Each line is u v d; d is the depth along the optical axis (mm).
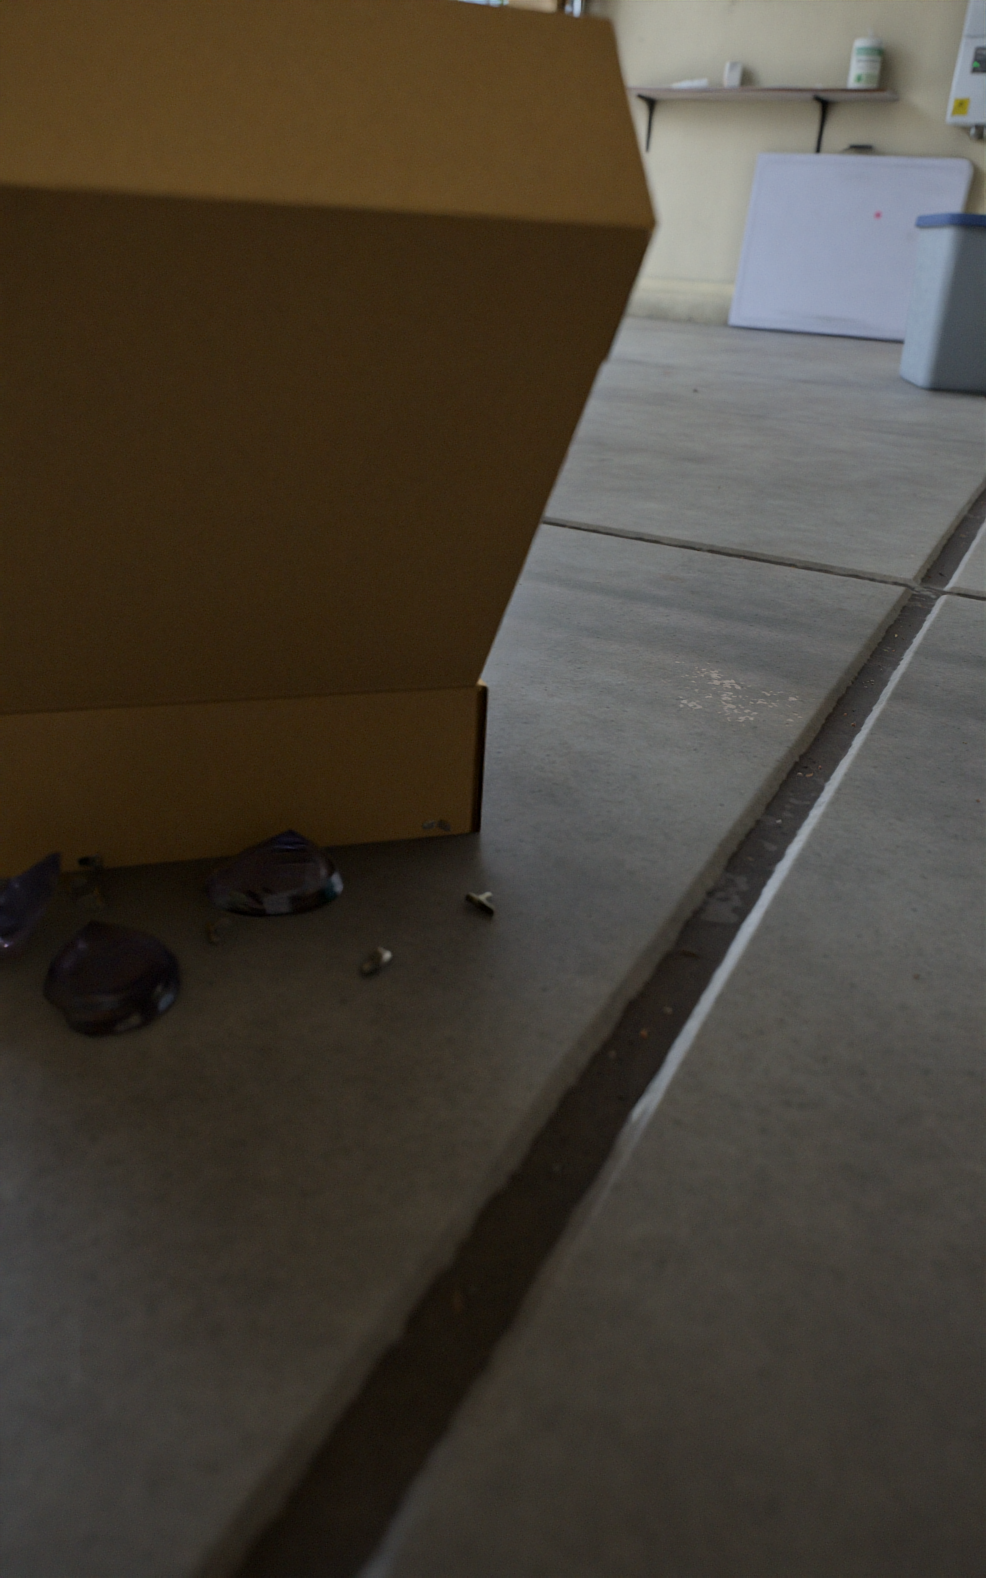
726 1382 364
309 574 517
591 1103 488
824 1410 357
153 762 607
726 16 4922
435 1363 373
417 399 431
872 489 1781
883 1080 502
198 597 516
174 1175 429
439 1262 405
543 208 371
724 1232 420
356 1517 327
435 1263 404
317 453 447
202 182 340
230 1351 364
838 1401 360
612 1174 444
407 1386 365
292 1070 486
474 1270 407
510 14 394
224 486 453
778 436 2234
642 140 5263
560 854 670
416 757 652
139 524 464
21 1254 393
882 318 4916
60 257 347
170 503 456
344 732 632
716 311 5357
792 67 4878
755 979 566
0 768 584
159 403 408
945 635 1106
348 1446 345
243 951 563
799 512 1591
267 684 596
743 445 2106
